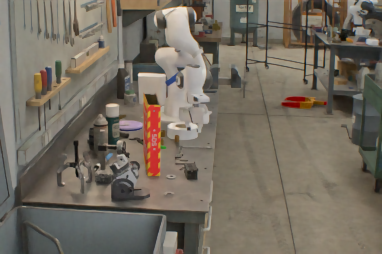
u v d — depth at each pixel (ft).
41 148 8.806
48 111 9.261
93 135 9.853
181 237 8.013
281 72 32.230
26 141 8.479
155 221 7.147
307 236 13.382
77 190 8.281
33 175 8.414
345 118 23.065
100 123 9.433
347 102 25.621
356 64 26.134
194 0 28.951
